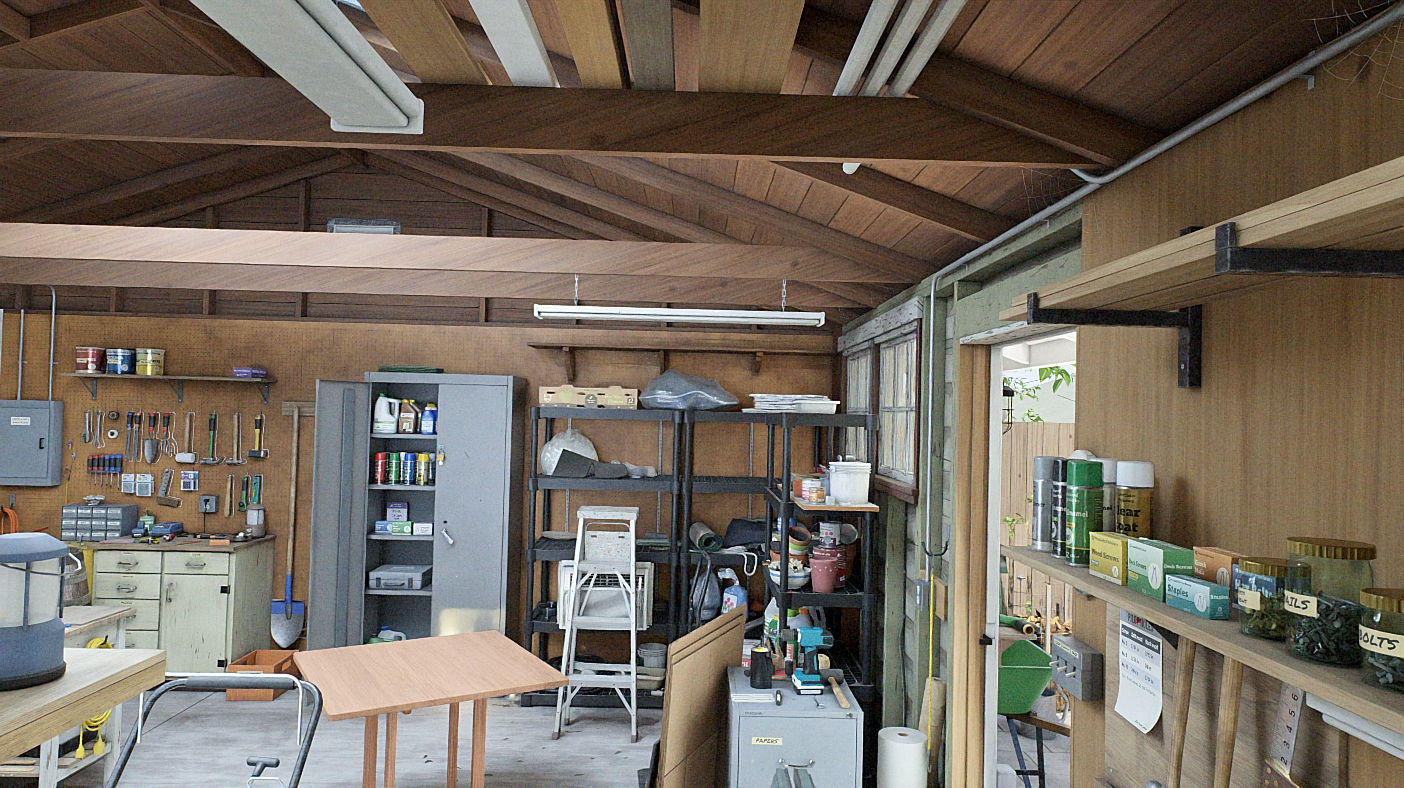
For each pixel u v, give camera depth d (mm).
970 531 3120
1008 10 1704
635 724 4795
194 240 3724
